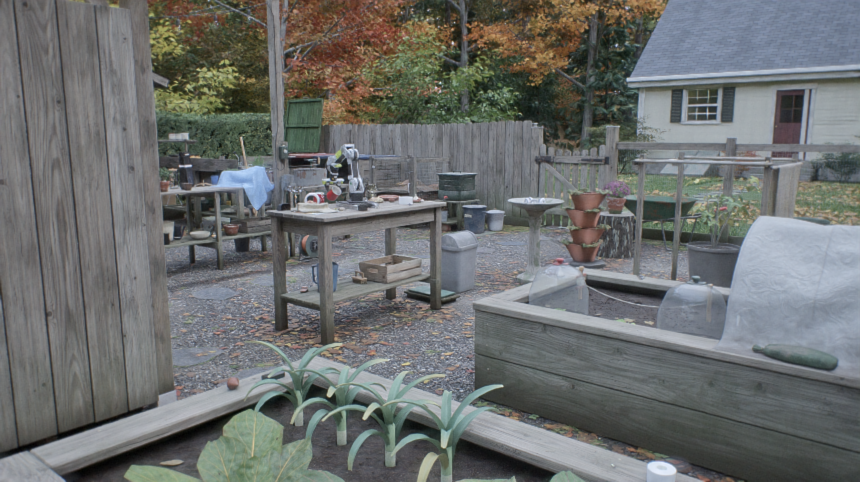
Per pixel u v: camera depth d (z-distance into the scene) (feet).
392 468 5.901
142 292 9.788
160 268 10.031
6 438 8.565
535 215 18.914
